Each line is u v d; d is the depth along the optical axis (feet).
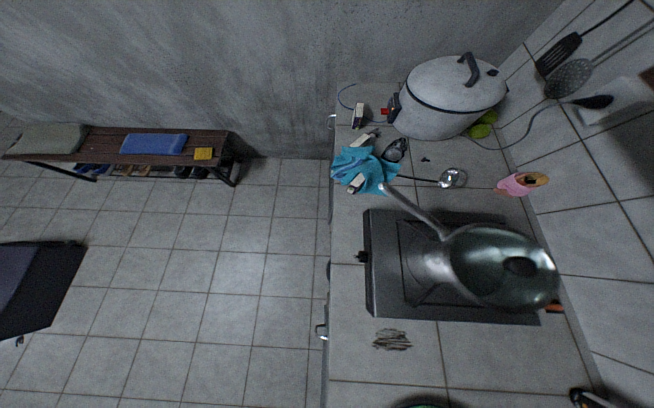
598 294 1.537
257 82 2.961
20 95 3.452
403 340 1.608
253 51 2.495
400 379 1.510
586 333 1.591
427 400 1.459
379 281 1.544
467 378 1.506
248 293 4.096
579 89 1.727
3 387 3.543
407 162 2.296
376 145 2.401
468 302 1.458
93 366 3.645
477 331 1.625
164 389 3.497
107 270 4.324
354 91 2.784
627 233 1.411
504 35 2.191
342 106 2.671
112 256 4.443
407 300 1.465
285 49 2.452
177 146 3.752
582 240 1.648
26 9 2.145
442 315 1.446
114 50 2.562
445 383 1.496
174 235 4.616
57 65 2.822
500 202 2.078
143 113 3.788
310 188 5.055
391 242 1.664
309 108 3.457
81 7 2.104
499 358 1.552
